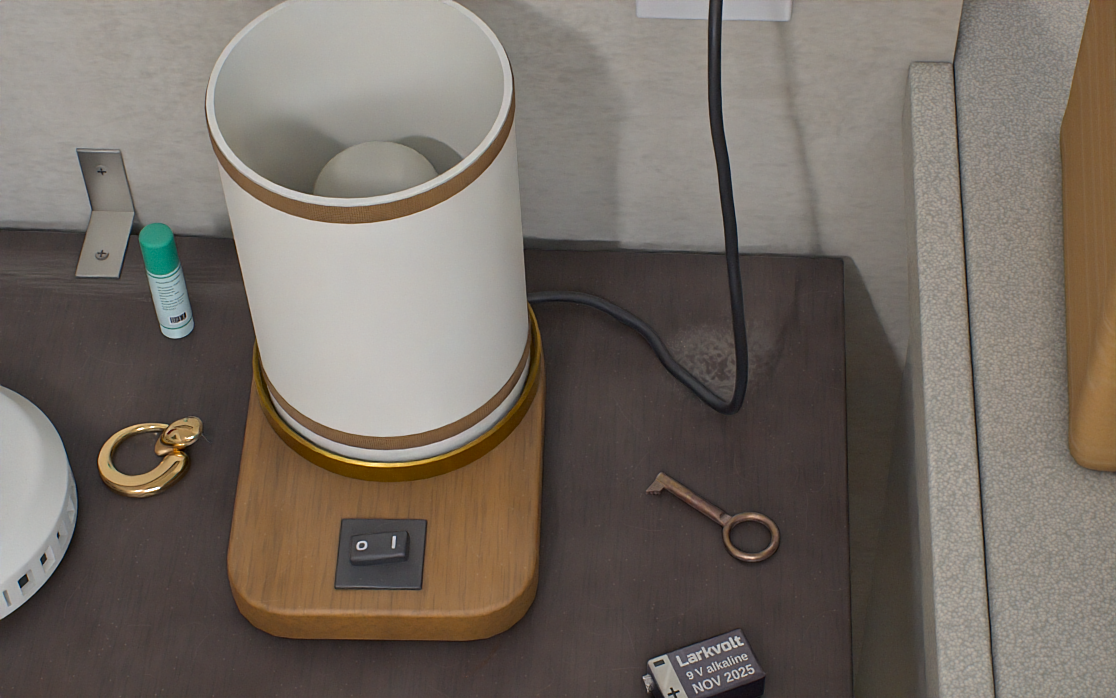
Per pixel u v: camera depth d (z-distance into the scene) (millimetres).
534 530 987
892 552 1234
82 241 1137
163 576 1008
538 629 985
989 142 997
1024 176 984
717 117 924
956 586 852
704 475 1036
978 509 874
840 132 1072
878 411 1235
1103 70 886
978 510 874
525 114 1077
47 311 1108
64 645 987
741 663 952
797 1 1011
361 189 935
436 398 972
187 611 996
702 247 1141
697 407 1061
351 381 957
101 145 1114
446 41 951
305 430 1005
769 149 1084
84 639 989
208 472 1044
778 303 1100
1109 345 827
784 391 1065
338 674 974
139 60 1067
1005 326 931
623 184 1109
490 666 974
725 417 1056
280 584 973
